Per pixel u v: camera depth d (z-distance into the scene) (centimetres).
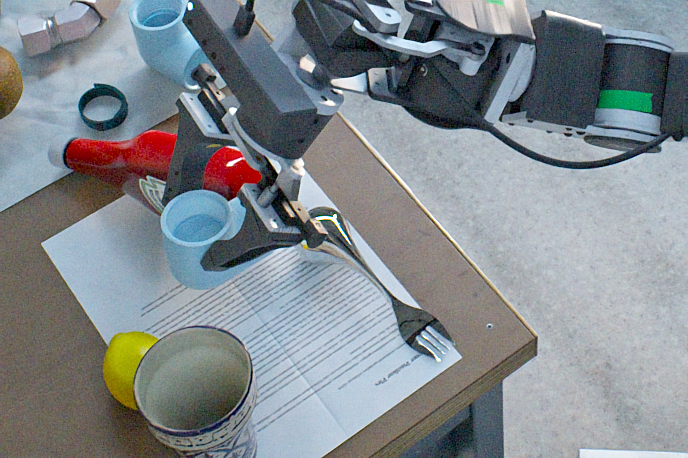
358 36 92.3
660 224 220.4
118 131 121.6
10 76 118.6
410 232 114.6
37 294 111.0
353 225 115.1
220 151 108.2
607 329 208.2
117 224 115.2
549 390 201.7
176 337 95.6
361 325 108.9
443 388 105.4
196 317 109.4
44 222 115.5
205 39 91.2
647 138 98.5
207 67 101.6
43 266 112.7
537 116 95.4
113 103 123.6
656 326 208.4
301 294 110.8
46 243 114.1
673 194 224.2
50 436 103.0
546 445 196.1
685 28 247.7
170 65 121.7
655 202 223.2
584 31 97.5
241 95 88.5
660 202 223.2
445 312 109.7
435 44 91.9
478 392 107.5
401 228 114.9
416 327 108.5
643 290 212.5
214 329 95.4
